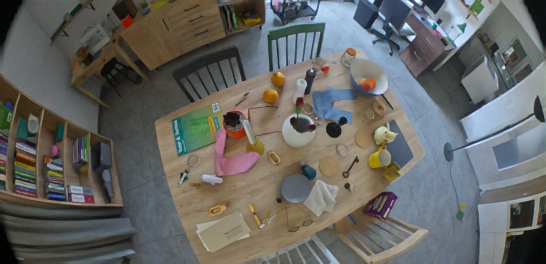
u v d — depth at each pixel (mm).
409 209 1385
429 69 1759
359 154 802
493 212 831
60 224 434
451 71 2057
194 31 1571
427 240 1249
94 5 777
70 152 944
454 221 1278
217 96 885
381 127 786
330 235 1341
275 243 678
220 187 749
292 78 923
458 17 989
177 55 1749
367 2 1818
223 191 744
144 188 1423
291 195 655
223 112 858
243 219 707
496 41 1043
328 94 888
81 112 1252
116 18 1132
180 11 1260
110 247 884
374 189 750
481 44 1419
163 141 808
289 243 679
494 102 930
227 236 679
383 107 856
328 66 957
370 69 903
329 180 765
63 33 672
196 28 1548
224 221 700
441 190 1426
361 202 732
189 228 685
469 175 1459
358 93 907
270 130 833
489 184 1140
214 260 643
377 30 2161
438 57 1373
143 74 1684
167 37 1453
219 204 726
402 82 1855
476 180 1425
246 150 802
